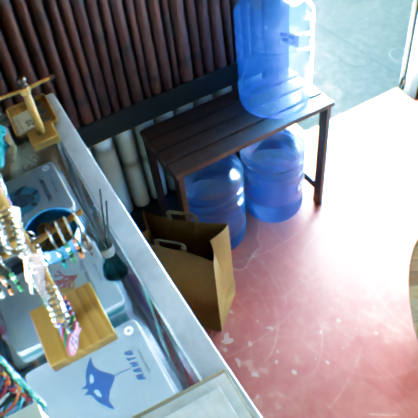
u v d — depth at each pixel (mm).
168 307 780
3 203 547
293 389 1695
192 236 1771
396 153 2411
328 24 3306
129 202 2068
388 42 3095
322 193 2192
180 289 1758
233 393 670
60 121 1135
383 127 2548
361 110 2657
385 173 2329
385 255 2023
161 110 1835
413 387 1640
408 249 2029
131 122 1799
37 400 639
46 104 1181
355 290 1931
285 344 1814
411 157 2382
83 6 1441
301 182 2082
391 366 1704
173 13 1615
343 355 1757
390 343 1763
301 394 1679
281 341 1824
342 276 1981
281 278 2008
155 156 1810
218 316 1799
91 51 1547
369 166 2371
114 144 1857
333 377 1706
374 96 2729
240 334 1862
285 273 2022
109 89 1675
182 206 1776
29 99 1007
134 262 845
